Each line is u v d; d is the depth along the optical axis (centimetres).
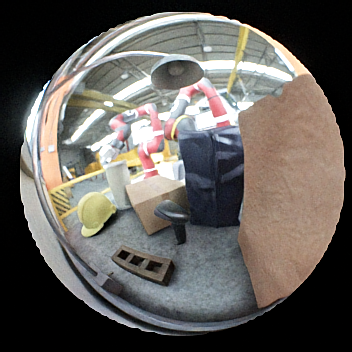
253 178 17.2
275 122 8.0
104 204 41.6
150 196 35.9
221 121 58.9
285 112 5.9
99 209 37.5
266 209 13.1
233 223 32.5
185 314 5.8
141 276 15.4
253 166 16.4
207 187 30.0
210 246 26.5
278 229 8.8
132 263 18.5
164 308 7.6
